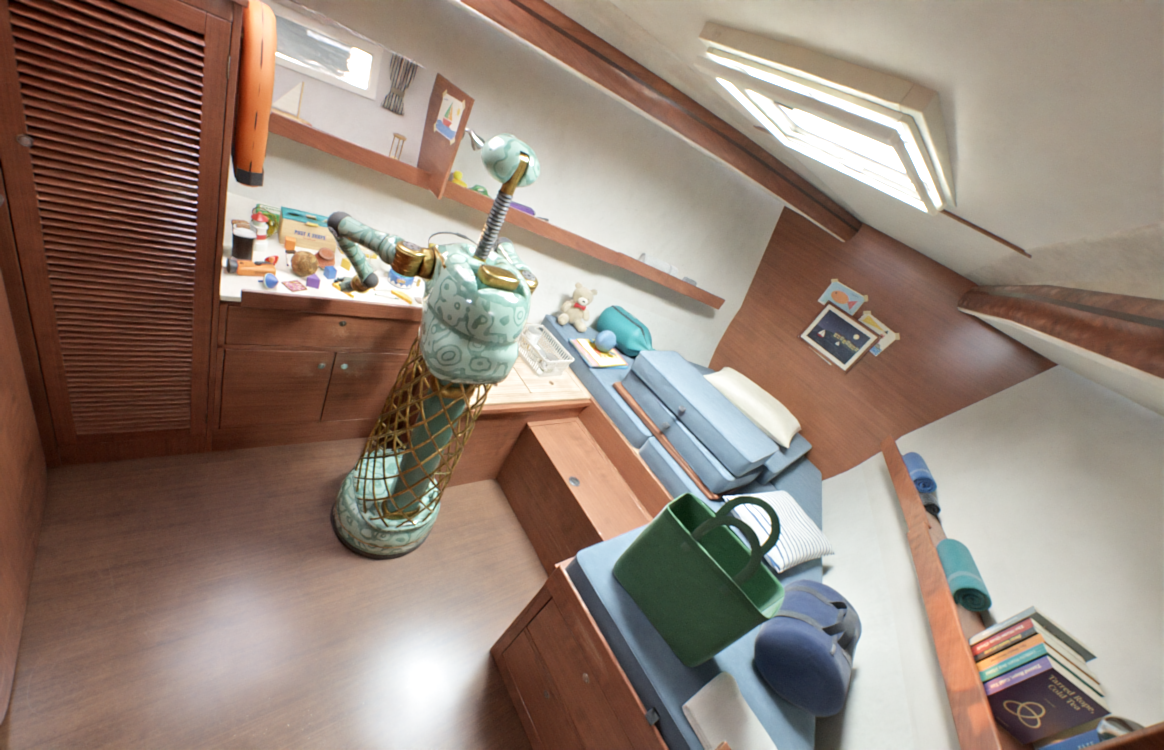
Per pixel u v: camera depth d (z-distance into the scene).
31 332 1.098
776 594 1.075
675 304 2.793
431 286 1.181
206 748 1.054
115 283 1.136
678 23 1.176
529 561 1.931
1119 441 1.323
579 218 2.346
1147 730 0.487
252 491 1.601
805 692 1.104
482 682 1.465
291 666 1.260
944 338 2.135
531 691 1.381
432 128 1.856
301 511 1.630
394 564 1.641
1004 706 0.825
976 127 0.761
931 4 0.557
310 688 1.241
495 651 1.534
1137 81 0.462
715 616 1.039
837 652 1.112
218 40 0.932
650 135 2.295
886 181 1.273
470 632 1.576
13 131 0.860
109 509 1.343
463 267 1.101
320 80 1.690
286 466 1.742
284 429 1.754
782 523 1.668
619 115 2.202
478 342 1.125
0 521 0.935
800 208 2.179
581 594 1.230
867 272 2.380
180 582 1.288
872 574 1.634
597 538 1.700
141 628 1.168
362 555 1.611
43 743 0.941
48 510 1.266
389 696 1.315
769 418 2.220
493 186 2.127
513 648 1.452
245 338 1.417
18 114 0.848
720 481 1.727
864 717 1.161
